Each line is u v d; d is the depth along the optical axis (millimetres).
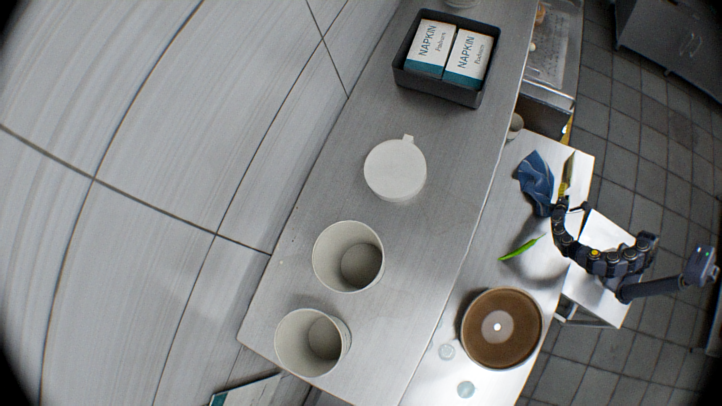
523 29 585
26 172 160
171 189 318
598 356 1693
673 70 1950
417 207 520
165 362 370
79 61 177
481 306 1116
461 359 1120
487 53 548
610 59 2282
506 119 536
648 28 1803
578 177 1231
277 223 550
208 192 375
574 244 874
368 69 612
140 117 254
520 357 999
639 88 2158
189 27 264
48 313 194
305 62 462
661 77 2141
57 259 202
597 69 2277
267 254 552
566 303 1855
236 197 429
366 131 573
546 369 1754
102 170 232
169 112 284
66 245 209
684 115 2002
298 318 437
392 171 522
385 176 522
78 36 167
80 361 233
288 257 532
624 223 1911
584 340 1753
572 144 2148
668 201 1865
